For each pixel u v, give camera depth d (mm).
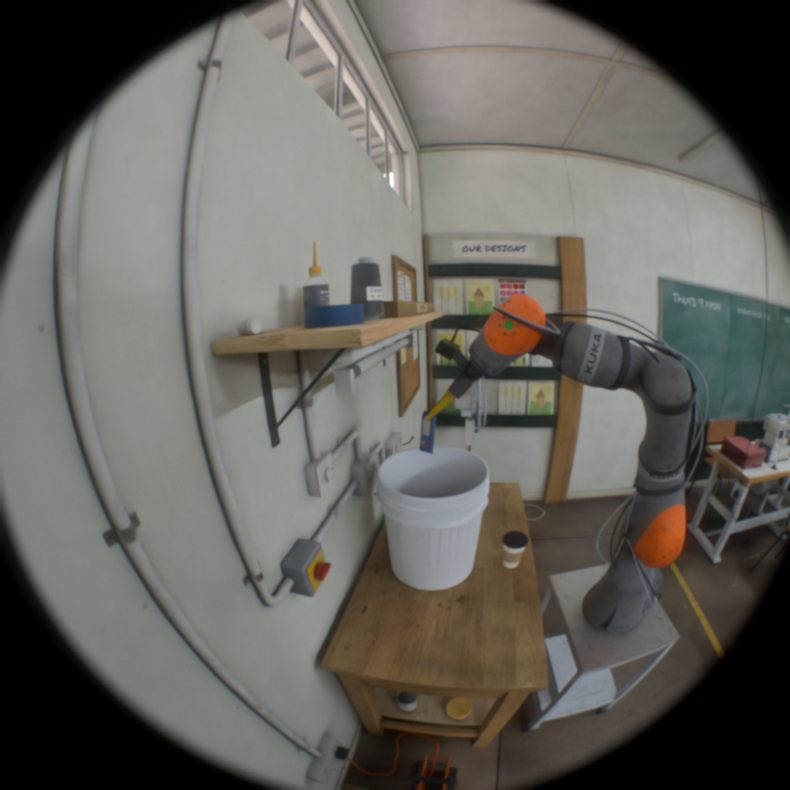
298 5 381
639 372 586
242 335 419
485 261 2186
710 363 1890
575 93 1039
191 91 221
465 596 787
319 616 650
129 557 221
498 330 690
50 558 128
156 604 237
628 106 984
